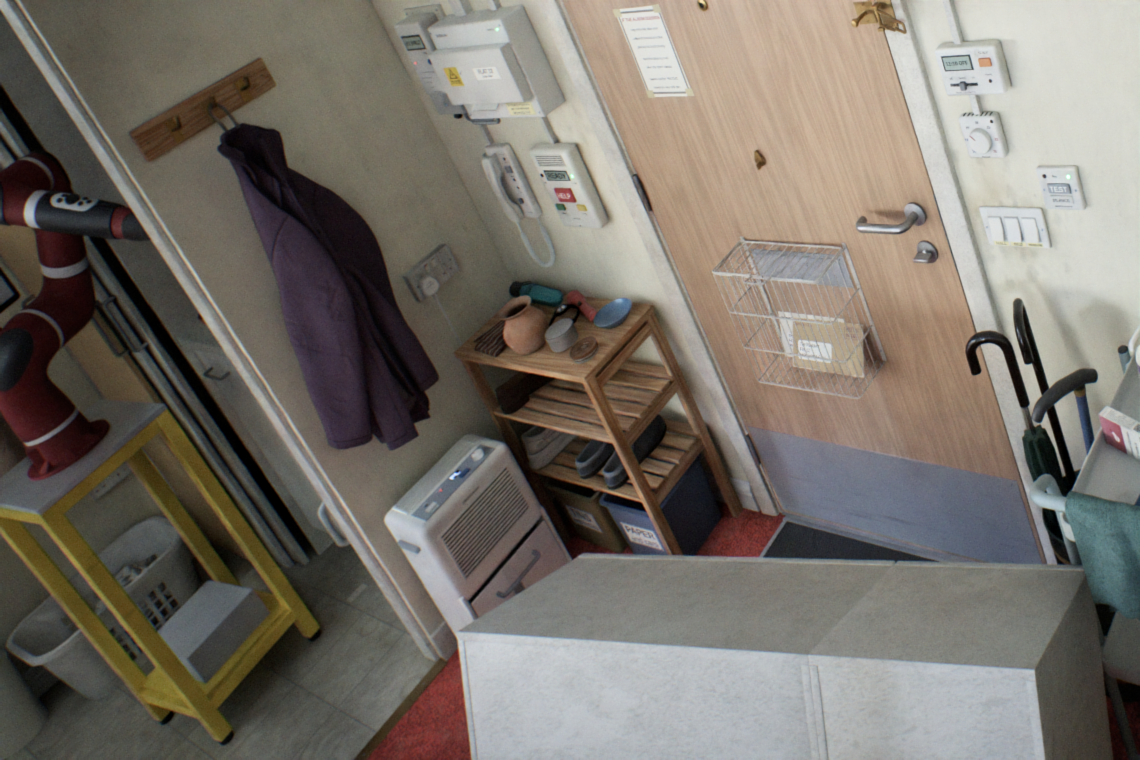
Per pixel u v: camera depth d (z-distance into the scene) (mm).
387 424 2851
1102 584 1696
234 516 3216
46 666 3408
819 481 3001
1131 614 1671
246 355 2718
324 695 3195
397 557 3035
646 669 1787
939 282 2346
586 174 2828
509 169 2981
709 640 1760
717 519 3250
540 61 2670
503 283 3329
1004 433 2484
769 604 1869
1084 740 1685
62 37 2391
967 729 1553
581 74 2623
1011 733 1525
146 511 3922
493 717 1933
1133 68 1831
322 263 2683
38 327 2866
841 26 2128
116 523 3844
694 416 3098
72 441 2960
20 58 3091
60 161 3168
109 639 3195
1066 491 2338
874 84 2159
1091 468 1866
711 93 2430
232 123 2683
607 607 1965
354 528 2953
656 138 2618
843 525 3053
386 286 2958
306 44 2835
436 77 2863
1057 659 1606
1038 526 2567
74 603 3123
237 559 3935
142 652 3594
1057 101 1947
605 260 3016
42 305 2912
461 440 3129
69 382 3731
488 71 2649
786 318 2485
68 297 2965
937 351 2464
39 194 2695
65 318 2937
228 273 2672
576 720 1853
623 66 2547
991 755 1539
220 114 2646
